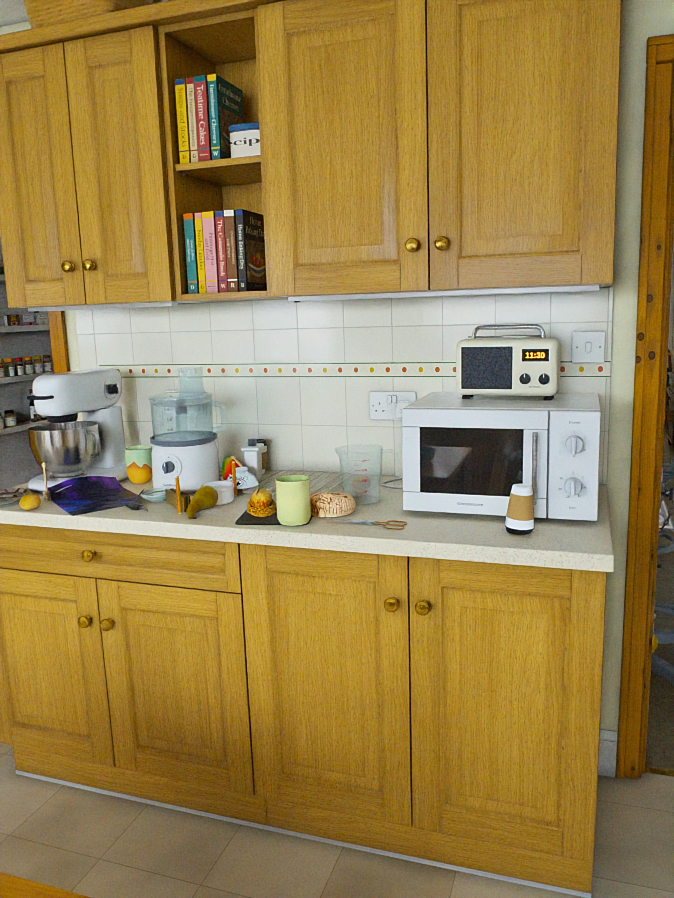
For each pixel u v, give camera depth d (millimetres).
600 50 1553
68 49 1956
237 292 1951
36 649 2050
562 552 1486
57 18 2001
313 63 1755
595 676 1547
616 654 2107
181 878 1817
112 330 2442
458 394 1984
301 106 1786
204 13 1813
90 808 2091
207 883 1799
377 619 1692
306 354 2235
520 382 1789
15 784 2208
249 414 2336
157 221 1966
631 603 2047
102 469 2272
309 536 1665
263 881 1801
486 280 1719
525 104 1622
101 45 1923
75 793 2160
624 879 1767
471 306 2049
